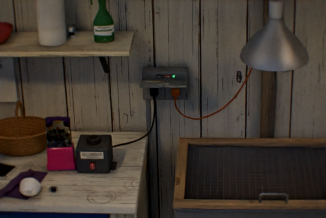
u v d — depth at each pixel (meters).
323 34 3.529
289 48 3.130
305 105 3.680
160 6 3.520
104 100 3.730
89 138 3.447
